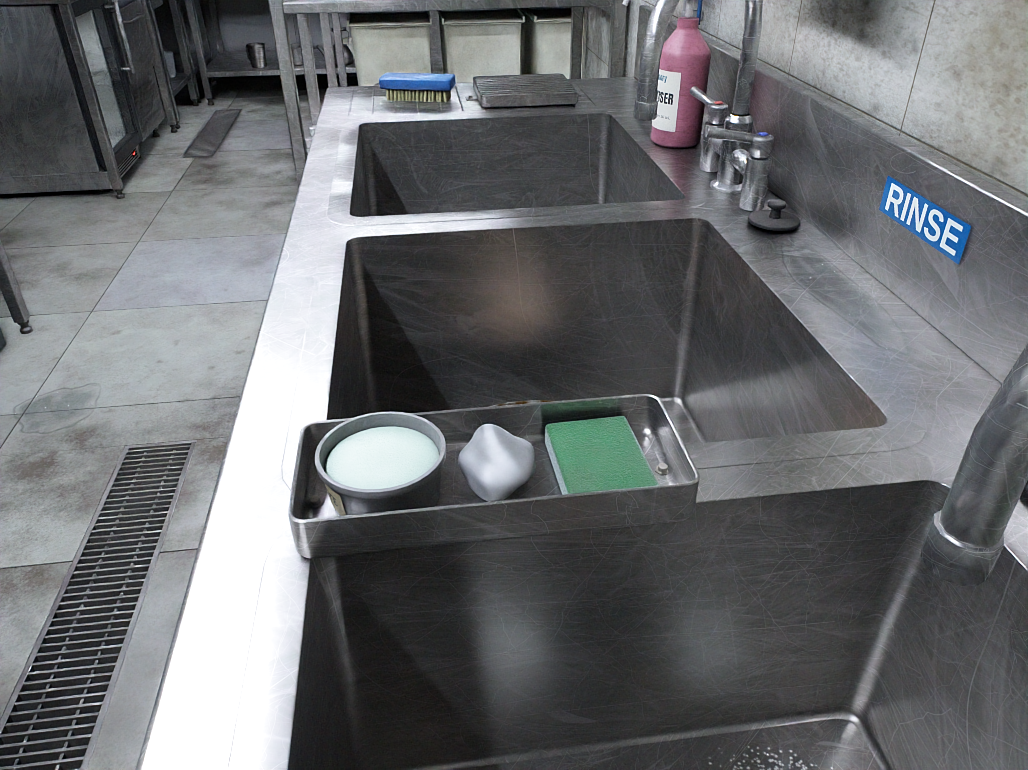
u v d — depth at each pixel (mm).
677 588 641
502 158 1554
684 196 1148
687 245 1094
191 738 432
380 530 531
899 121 893
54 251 3070
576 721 722
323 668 559
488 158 1550
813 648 712
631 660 684
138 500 1867
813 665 726
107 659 1490
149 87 4162
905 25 869
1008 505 298
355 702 658
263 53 4941
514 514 541
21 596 1609
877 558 655
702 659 698
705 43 1270
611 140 1537
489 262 1066
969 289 758
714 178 1211
